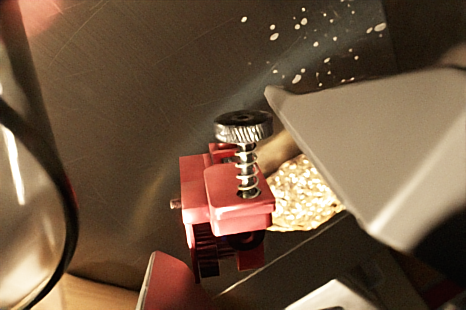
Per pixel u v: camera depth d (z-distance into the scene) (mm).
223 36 237
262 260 126
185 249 405
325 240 529
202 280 475
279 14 240
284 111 89
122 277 400
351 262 645
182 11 215
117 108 246
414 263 2498
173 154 296
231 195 99
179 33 225
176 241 387
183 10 215
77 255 343
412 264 2501
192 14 219
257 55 258
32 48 197
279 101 96
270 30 247
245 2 226
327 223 491
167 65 238
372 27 277
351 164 53
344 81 309
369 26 275
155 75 240
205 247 122
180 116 271
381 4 264
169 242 384
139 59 227
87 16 197
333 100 68
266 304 635
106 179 288
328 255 576
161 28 218
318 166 62
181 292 125
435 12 1658
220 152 127
